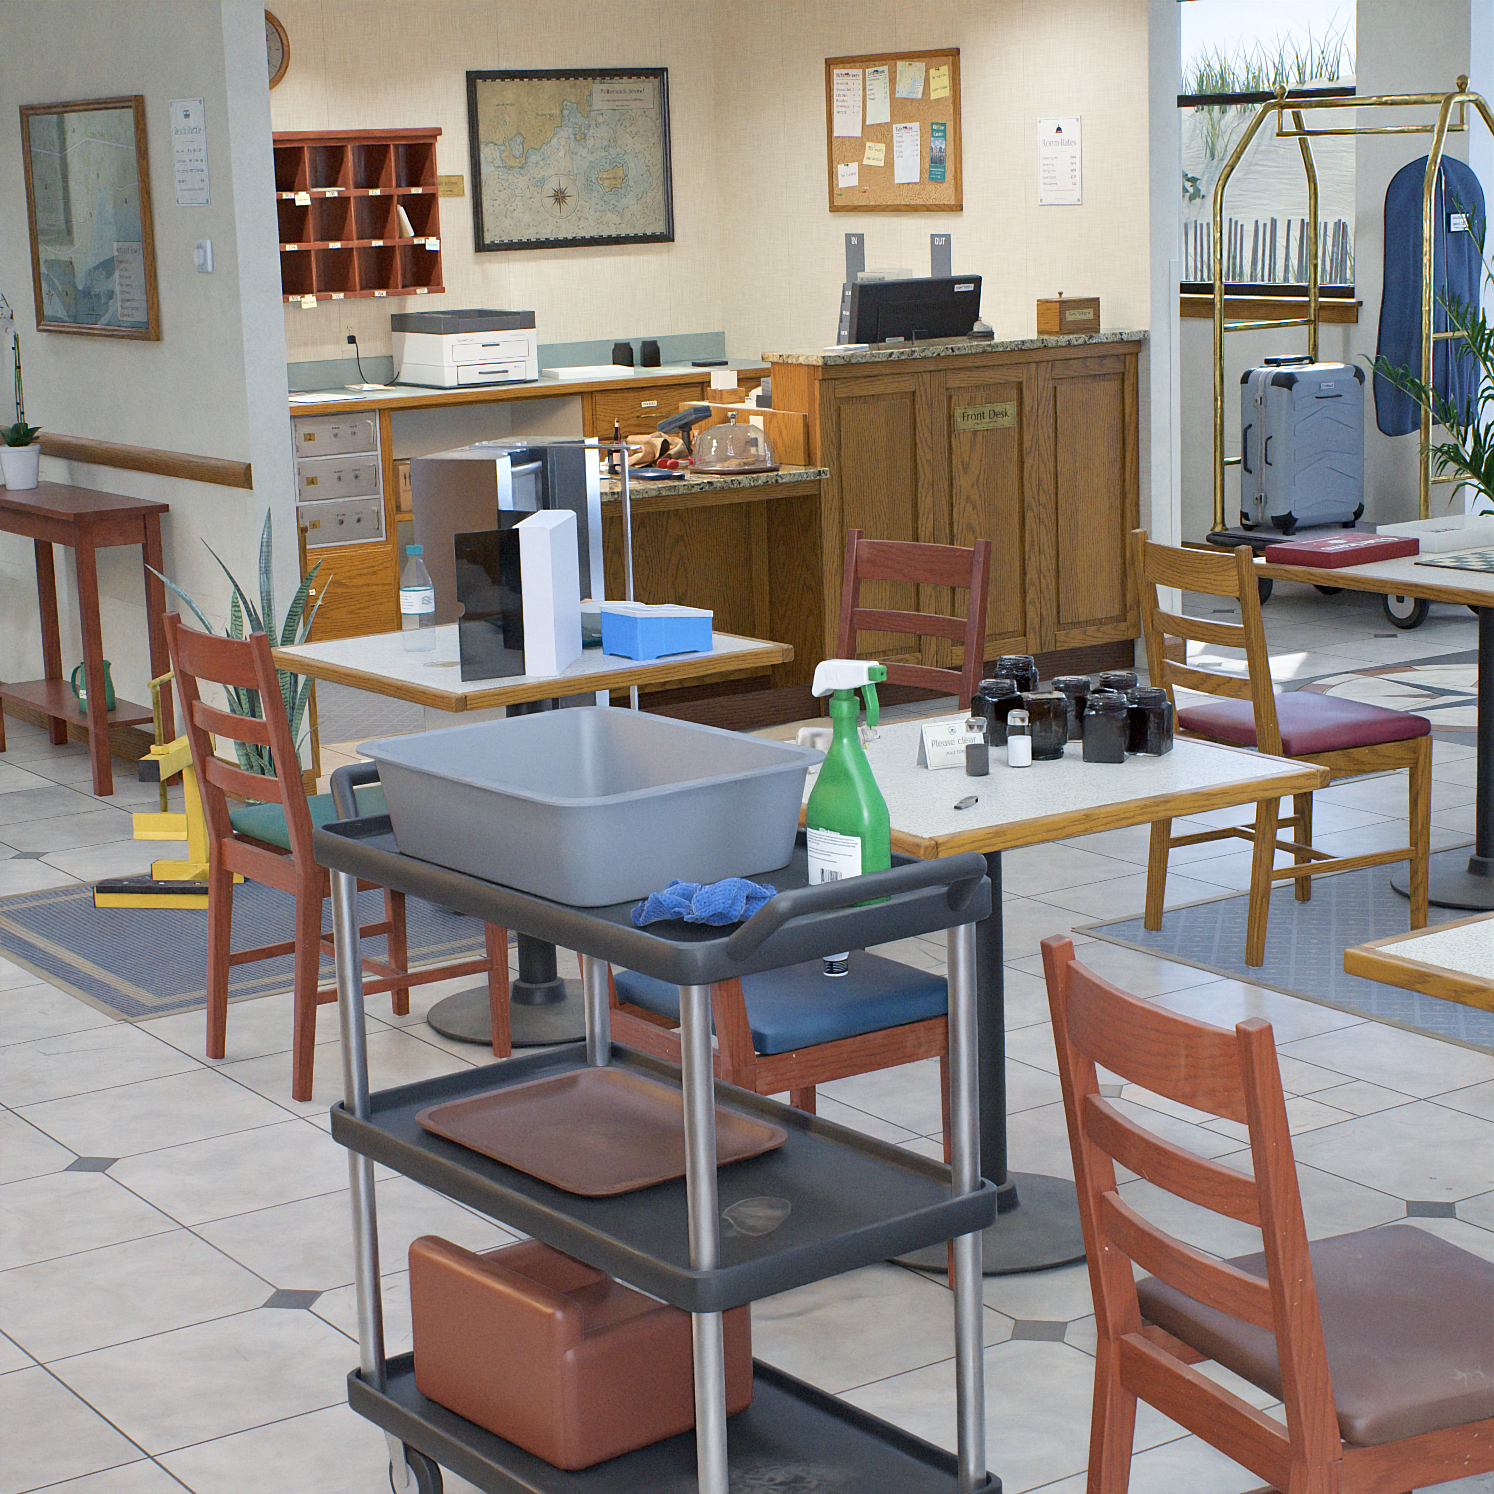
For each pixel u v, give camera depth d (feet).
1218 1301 9.679
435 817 11.570
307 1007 18.026
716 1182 10.356
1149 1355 10.351
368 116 34.703
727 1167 11.627
